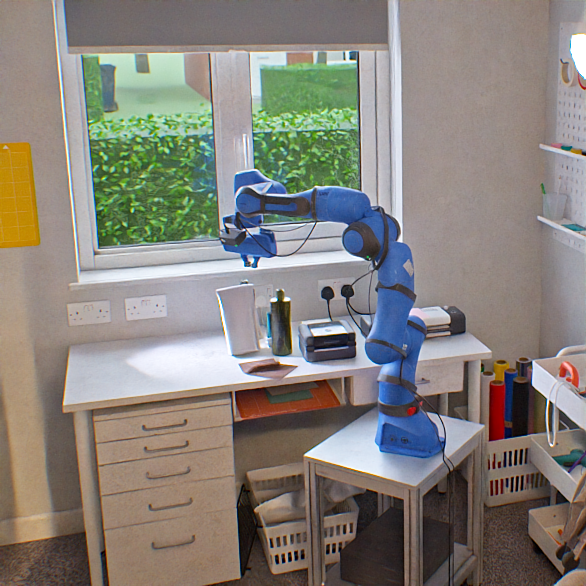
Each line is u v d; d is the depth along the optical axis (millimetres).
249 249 2946
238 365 3048
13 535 3321
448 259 3658
